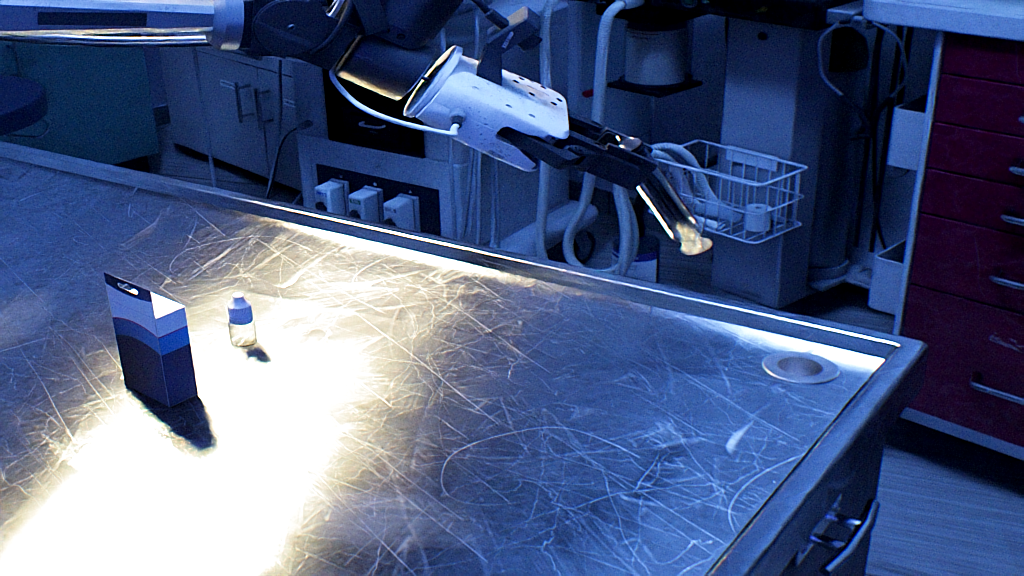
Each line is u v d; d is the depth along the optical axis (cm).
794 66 219.6
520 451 91.1
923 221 185.7
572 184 320.3
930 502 197.6
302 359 106.3
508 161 92.2
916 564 184.3
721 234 227.4
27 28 88.1
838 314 257.2
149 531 85.3
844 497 96.2
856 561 105.1
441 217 255.6
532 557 79.9
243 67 332.2
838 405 93.6
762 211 225.1
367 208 260.4
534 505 85.0
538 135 90.7
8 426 99.4
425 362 104.3
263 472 90.9
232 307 107.4
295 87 267.5
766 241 237.8
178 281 122.6
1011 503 195.9
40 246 133.6
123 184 150.0
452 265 121.8
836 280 251.5
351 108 261.6
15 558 83.6
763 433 91.0
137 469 92.5
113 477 91.7
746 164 235.1
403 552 81.3
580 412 95.4
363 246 127.6
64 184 151.4
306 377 103.4
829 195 244.4
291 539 83.4
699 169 226.4
